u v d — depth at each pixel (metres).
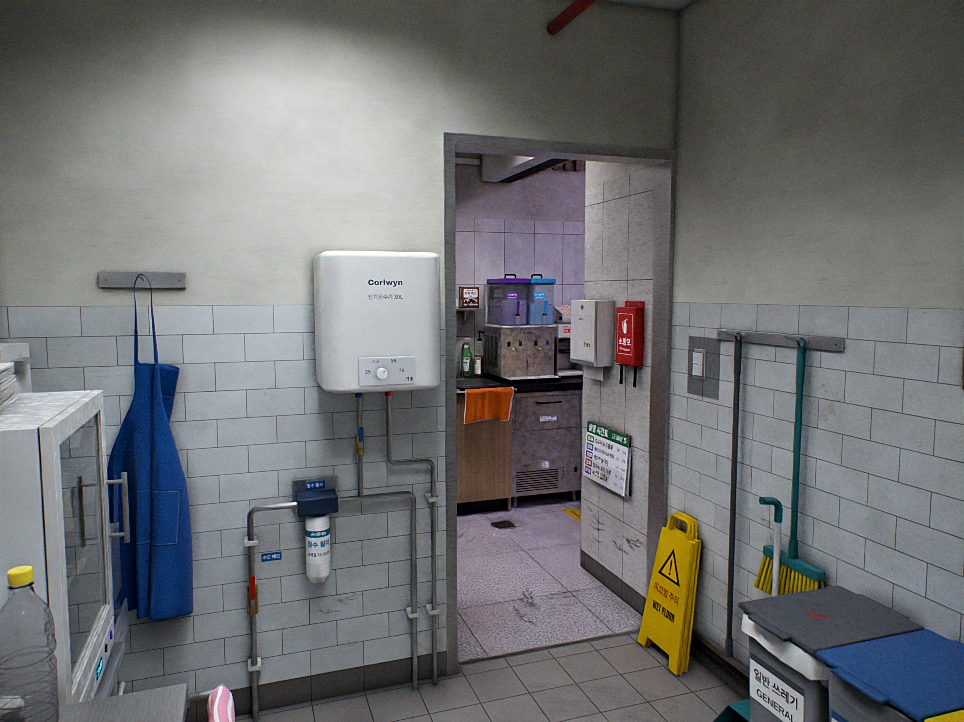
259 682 2.587
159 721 1.147
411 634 2.768
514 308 4.963
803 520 2.359
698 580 2.917
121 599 2.398
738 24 2.584
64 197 2.245
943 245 1.866
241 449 2.492
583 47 2.788
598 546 3.734
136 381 2.313
